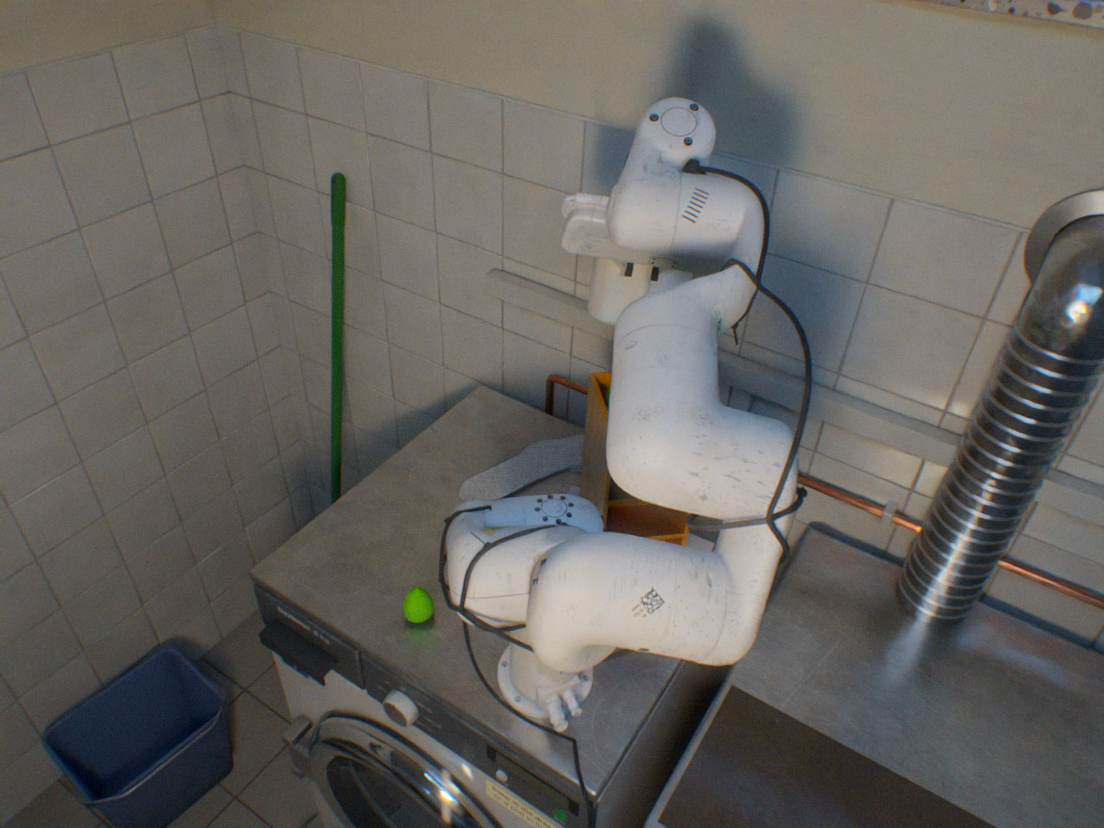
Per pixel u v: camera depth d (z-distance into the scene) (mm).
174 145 1593
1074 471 1096
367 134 1500
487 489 1356
